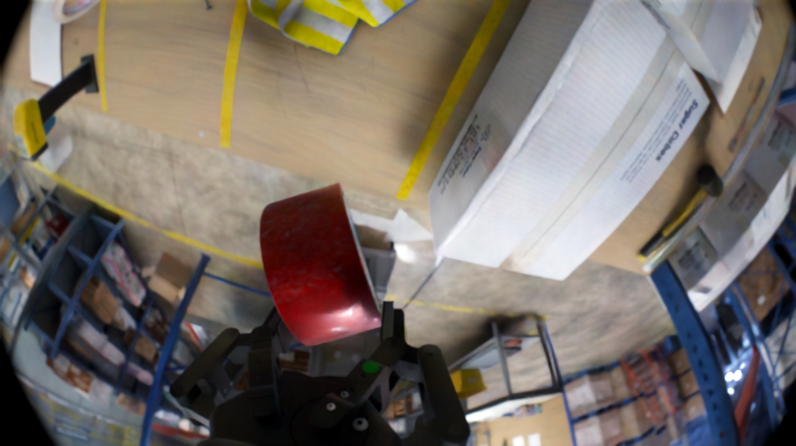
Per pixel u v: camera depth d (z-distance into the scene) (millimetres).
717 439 210
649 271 676
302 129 361
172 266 1814
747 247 552
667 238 572
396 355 126
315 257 148
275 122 350
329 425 78
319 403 87
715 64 167
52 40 140
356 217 1619
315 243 151
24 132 99
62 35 152
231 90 312
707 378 384
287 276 144
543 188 282
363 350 1181
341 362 1109
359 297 153
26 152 114
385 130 370
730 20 123
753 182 453
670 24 177
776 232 1853
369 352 1181
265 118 345
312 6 251
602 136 241
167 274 1736
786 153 298
